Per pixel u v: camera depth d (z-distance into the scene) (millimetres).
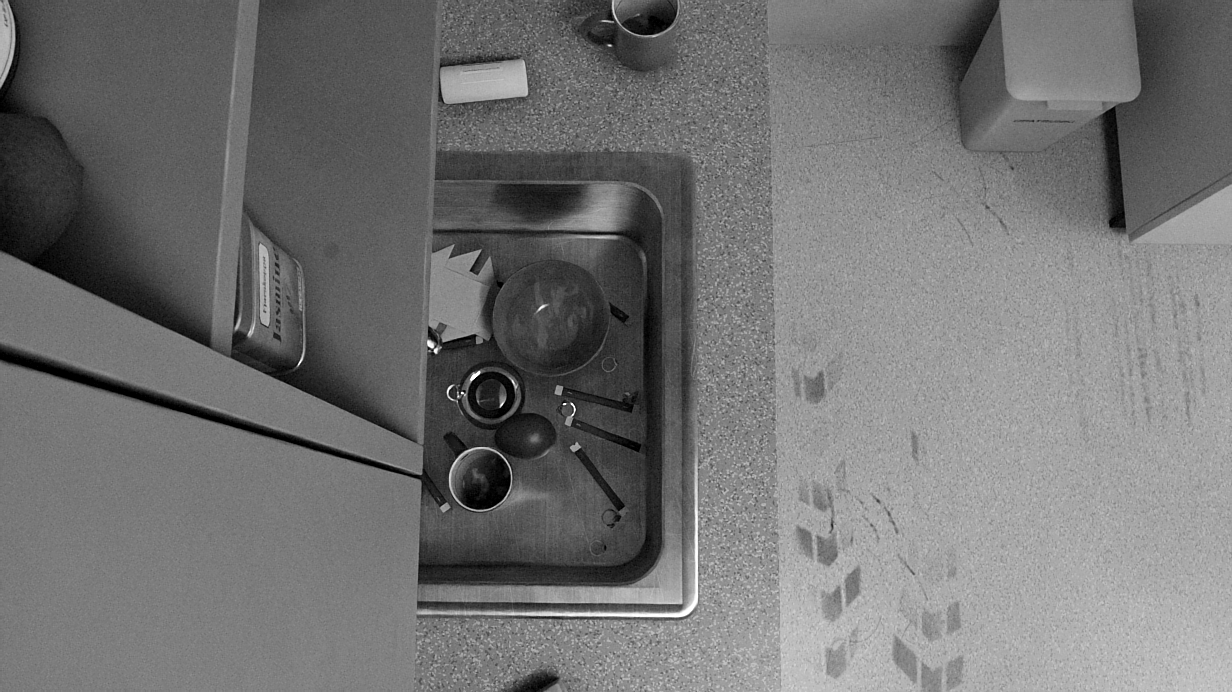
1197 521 2069
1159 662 2021
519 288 1362
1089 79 1859
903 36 2217
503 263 1410
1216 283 2157
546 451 1324
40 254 338
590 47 1283
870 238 2178
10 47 352
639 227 1360
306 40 687
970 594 2047
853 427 2107
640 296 1400
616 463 1360
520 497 1353
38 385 218
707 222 1242
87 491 238
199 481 304
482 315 1387
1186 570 2052
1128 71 1862
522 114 1268
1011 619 2037
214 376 315
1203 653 2023
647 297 1396
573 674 1149
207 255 349
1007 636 2032
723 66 1278
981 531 2069
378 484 533
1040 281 2160
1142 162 2019
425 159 671
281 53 685
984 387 2121
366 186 668
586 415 1372
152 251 350
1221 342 2135
